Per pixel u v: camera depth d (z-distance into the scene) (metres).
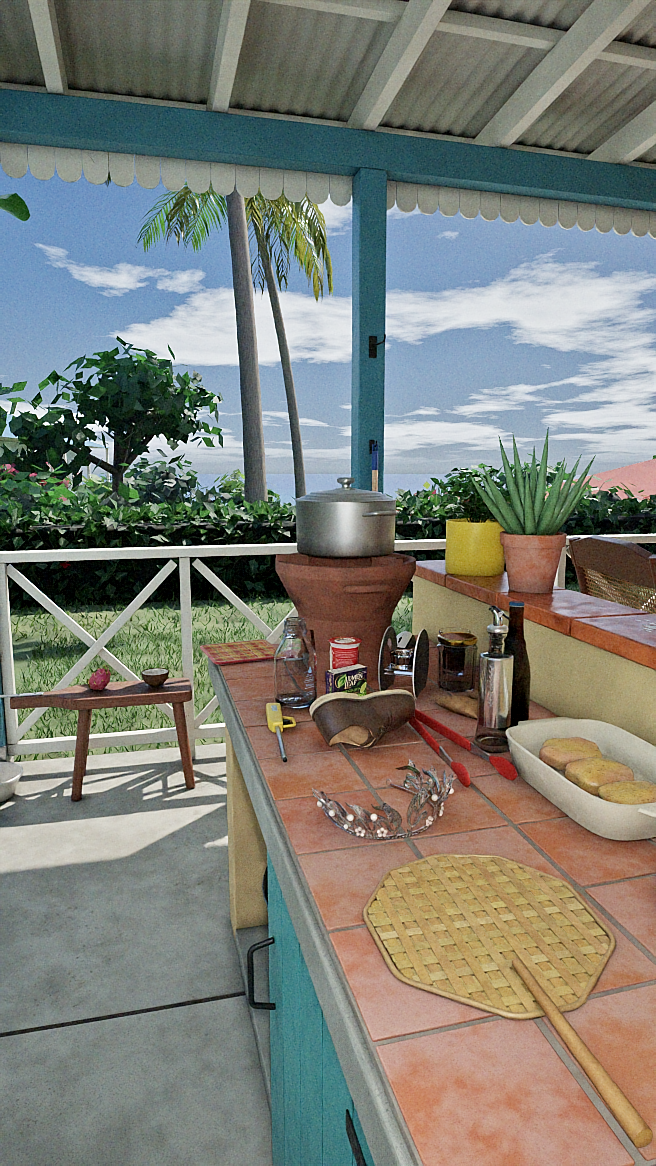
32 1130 1.335
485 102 3.009
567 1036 0.567
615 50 2.604
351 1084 0.600
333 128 2.826
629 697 1.155
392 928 0.719
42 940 1.894
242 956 1.766
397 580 1.533
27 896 2.092
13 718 2.882
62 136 2.589
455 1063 0.555
